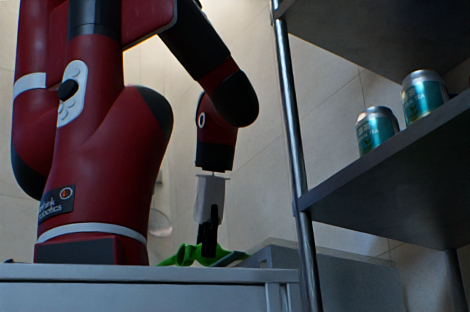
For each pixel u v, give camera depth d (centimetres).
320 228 147.4
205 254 130.4
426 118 72.5
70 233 69.1
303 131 155.7
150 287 59.5
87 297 56.8
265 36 173.7
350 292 111.3
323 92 150.8
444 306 117.1
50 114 88.6
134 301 58.5
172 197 209.9
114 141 74.4
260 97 172.7
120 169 73.3
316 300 86.5
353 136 140.9
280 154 162.7
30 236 175.5
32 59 94.9
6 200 173.4
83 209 69.8
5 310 53.4
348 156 141.7
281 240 159.1
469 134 73.4
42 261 67.0
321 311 86.4
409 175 82.5
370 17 101.3
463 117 69.5
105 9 81.8
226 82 109.0
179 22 102.0
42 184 90.7
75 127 74.2
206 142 124.5
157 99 83.2
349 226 97.4
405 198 89.5
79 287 56.7
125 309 57.9
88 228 69.3
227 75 108.9
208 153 124.8
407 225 99.8
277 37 98.5
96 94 76.5
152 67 222.6
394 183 84.3
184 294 60.7
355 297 111.8
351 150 141.1
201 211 126.4
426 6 99.9
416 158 78.0
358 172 81.0
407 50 111.0
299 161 92.3
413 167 80.3
